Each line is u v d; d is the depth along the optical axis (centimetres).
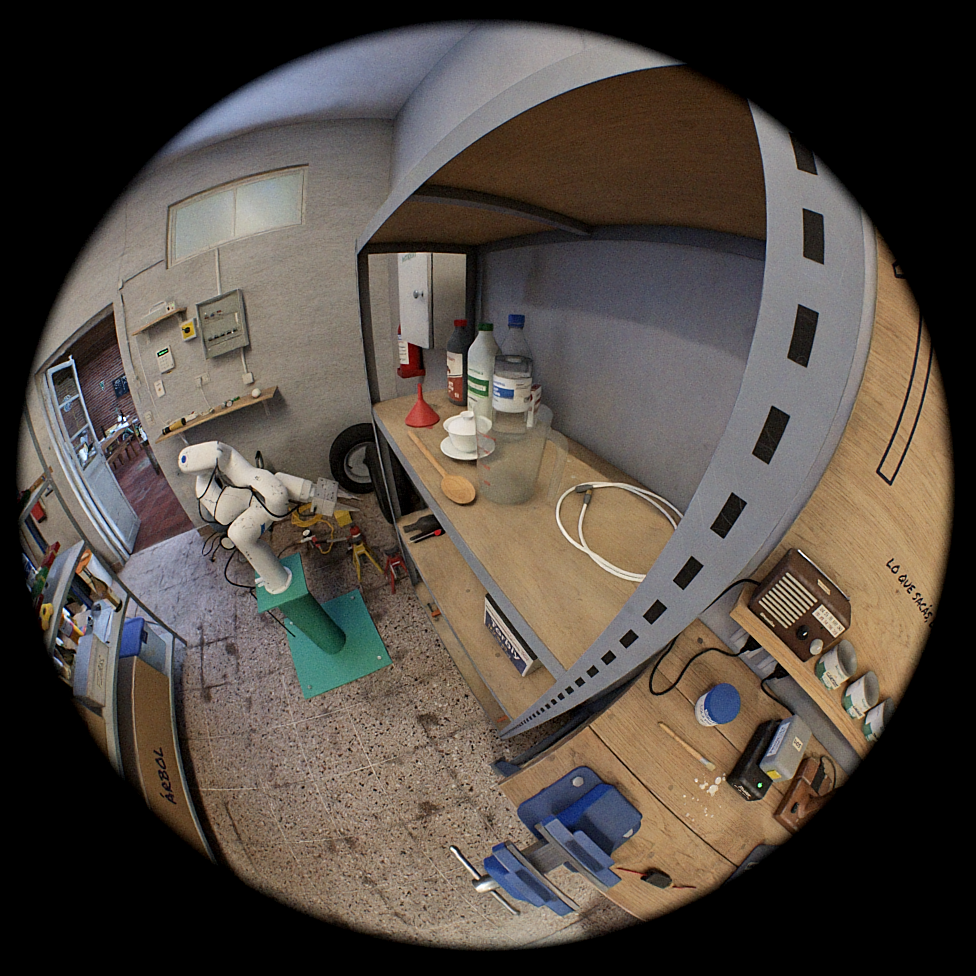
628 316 43.8
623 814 16.0
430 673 113.4
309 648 113.4
